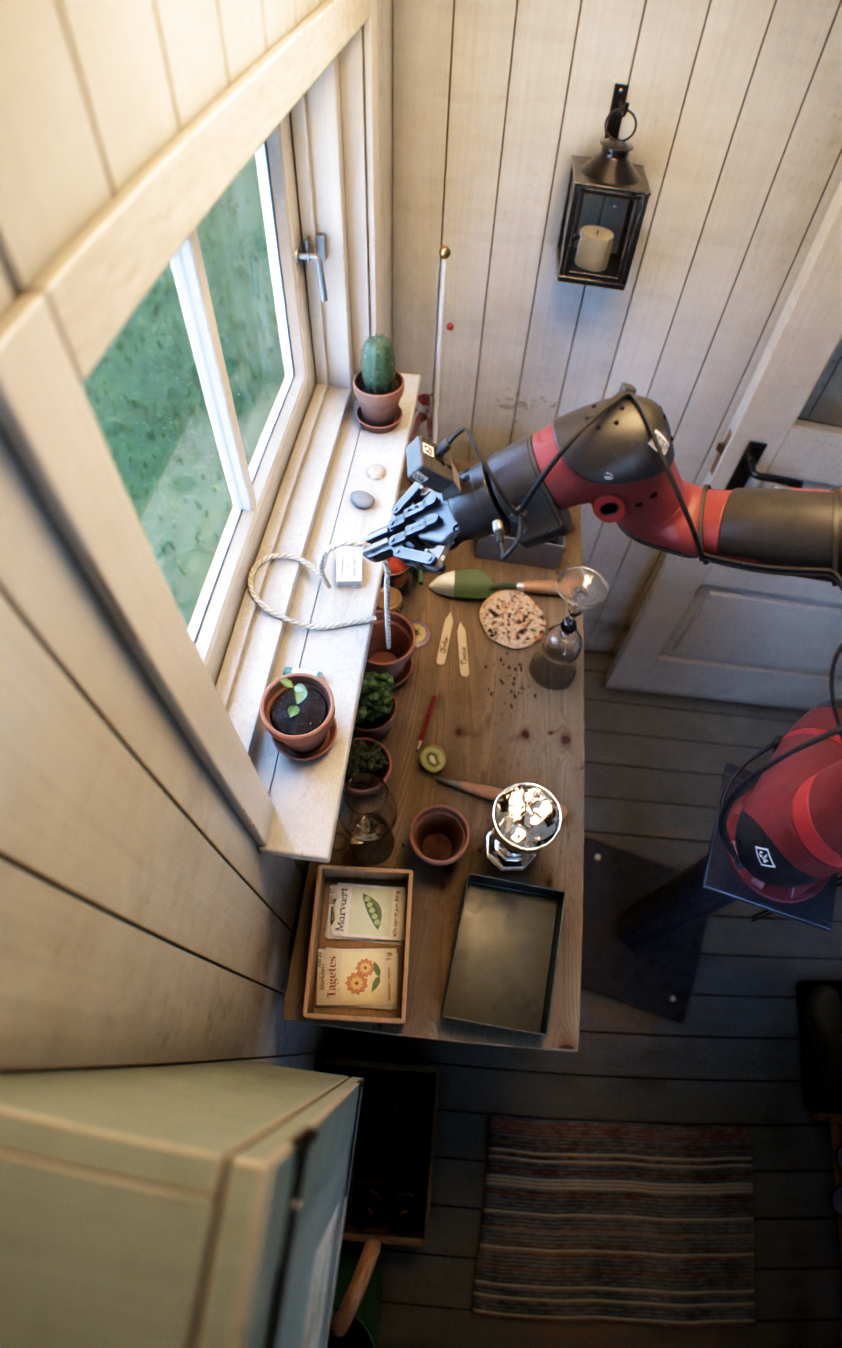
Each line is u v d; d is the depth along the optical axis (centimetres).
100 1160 20.2
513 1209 143.3
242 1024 74.5
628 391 60.4
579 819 108.2
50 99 23.4
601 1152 150.7
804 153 95.6
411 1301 132.5
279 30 45.9
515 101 95.9
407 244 119.1
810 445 129.9
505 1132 152.8
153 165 31.4
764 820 73.2
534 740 115.4
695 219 108.2
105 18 25.5
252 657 85.7
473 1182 147.0
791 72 86.3
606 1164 149.3
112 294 29.4
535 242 116.2
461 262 121.2
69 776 33.4
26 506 27.3
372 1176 144.9
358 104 78.5
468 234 116.3
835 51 82.9
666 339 129.9
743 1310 131.5
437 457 65.0
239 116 39.6
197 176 35.6
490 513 67.8
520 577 134.1
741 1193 145.3
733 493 67.3
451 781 109.2
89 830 36.0
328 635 90.4
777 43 83.5
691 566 166.7
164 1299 18.2
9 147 21.9
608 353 134.4
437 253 120.1
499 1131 152.9
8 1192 19.4
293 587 92.4
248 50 41.1
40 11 21.7
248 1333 18.4
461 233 116.3
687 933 180.5
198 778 53.6
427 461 63.6
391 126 100.2
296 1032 113.7
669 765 209.4
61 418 27.2
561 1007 92.7
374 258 98.0
